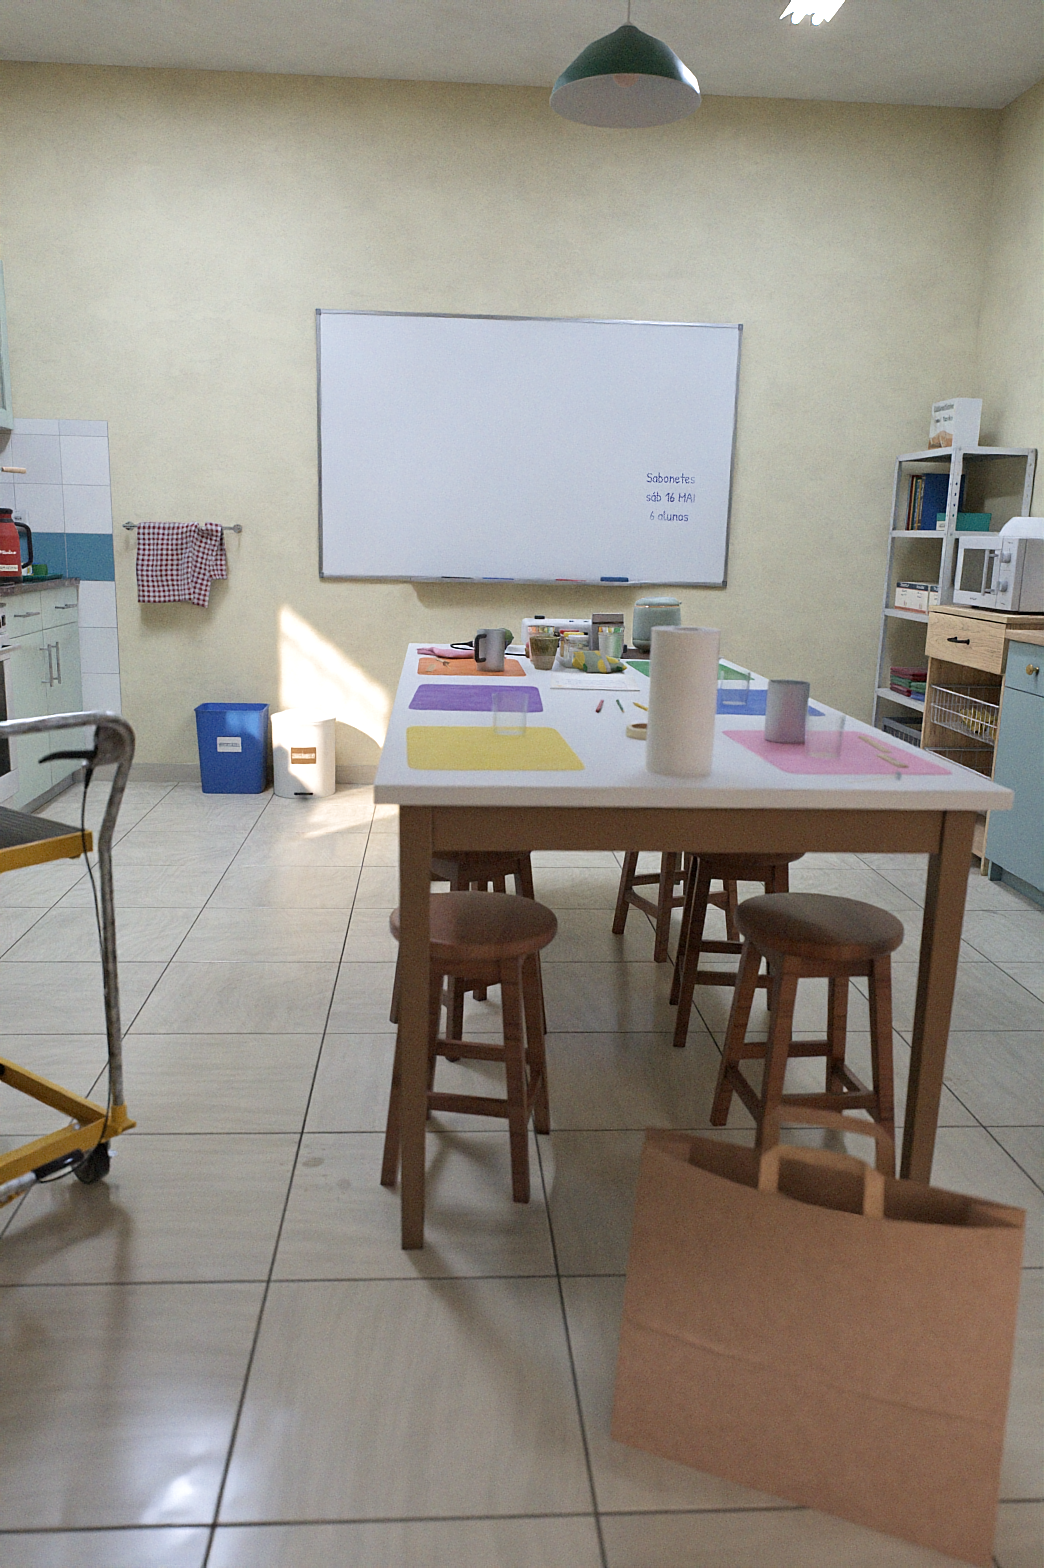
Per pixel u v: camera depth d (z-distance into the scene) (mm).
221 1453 1454
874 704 5262
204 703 5089
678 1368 1435
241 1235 1900
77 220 4690
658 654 1752
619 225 4819
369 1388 1570
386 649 5138
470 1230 1929
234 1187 2037
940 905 1794
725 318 4924
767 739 2083
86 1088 2379
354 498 4976
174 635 5069
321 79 4633
